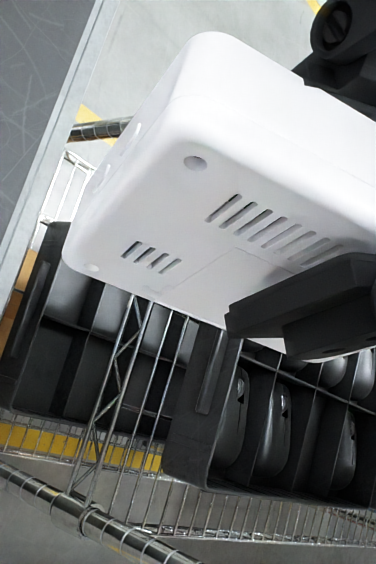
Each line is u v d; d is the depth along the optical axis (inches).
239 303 5.17
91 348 37.90
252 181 4.34
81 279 36.88
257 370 27.92
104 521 21.06
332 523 116.04
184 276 6.02
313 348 4.80
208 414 23.58
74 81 18.91
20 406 34.24
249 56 4.40
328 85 4.67
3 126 17.15
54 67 18.29
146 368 41.80
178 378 44.45
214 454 24.42
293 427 30.23
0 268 17.45
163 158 4.32
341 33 4.52
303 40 95.15
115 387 38.67
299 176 4.29
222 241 5.22
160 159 4.33
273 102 4.38
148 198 4.84
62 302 35.92
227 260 5.54
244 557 93.54
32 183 18.07
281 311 4.67
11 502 60.49
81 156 63.84
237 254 5.40
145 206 4.96
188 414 24.16
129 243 5.62
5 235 17.47
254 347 26.34
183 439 23.83
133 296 24.23
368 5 4.25
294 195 4.39
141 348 41.28
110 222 5.33
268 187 4.37
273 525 99.42
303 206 4.49
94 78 64.37
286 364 28.76
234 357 23.77
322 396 33.52
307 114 4.51
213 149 4.11
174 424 24.41
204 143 4.07
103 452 22.15
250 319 4.96
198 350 24.98
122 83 67.40
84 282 37.07
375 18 4.19
